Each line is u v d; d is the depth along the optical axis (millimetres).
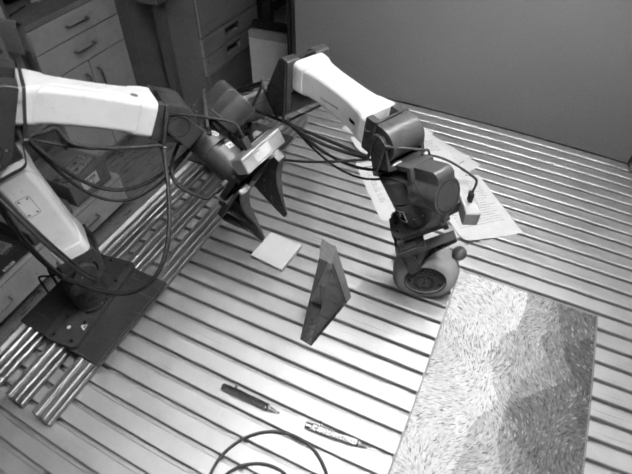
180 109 643
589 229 1008
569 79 1112
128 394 747
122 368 779
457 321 843
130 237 955
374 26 1253
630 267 930
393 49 1275
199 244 963
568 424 703
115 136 2609
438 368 778
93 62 2285
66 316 800
